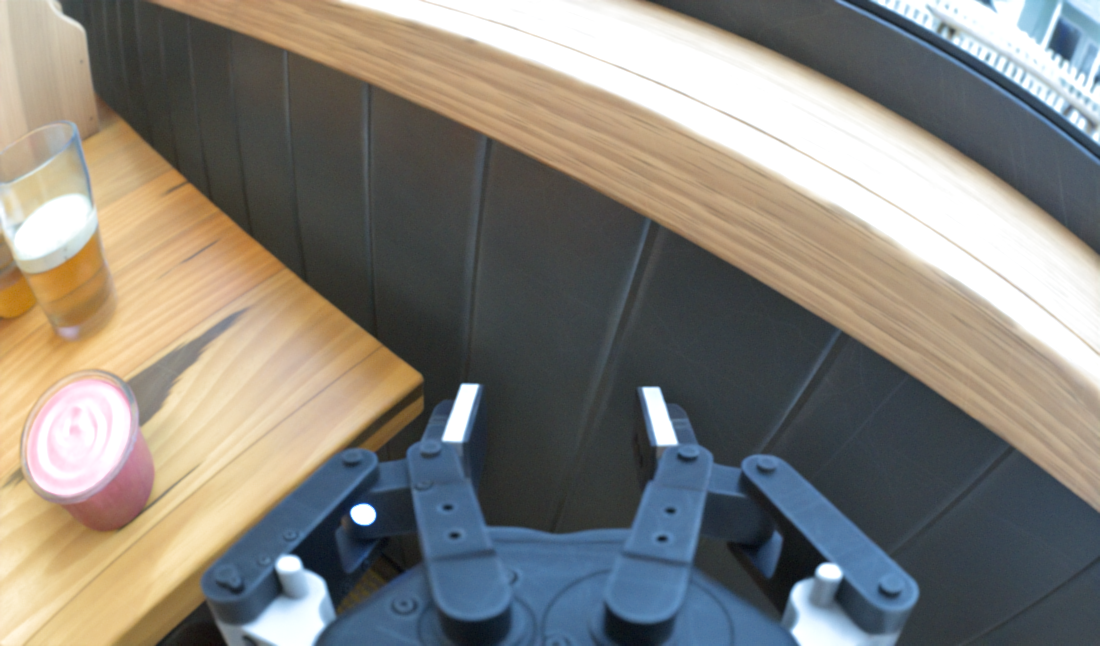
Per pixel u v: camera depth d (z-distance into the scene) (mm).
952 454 234
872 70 282
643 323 306
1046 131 233
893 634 92
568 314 334
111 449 197
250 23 313
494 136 254
